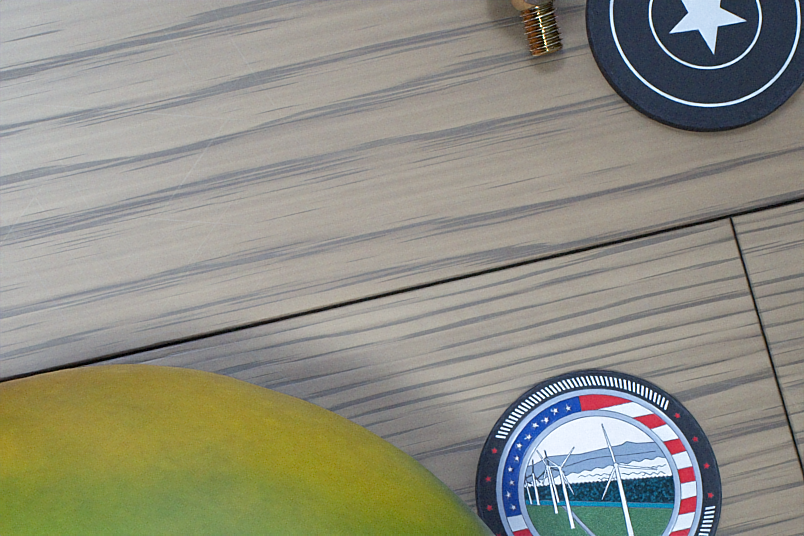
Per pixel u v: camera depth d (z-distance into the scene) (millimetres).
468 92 434
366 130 432
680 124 431
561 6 438
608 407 420
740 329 426
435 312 426
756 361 425
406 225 429
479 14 437
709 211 431
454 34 436
